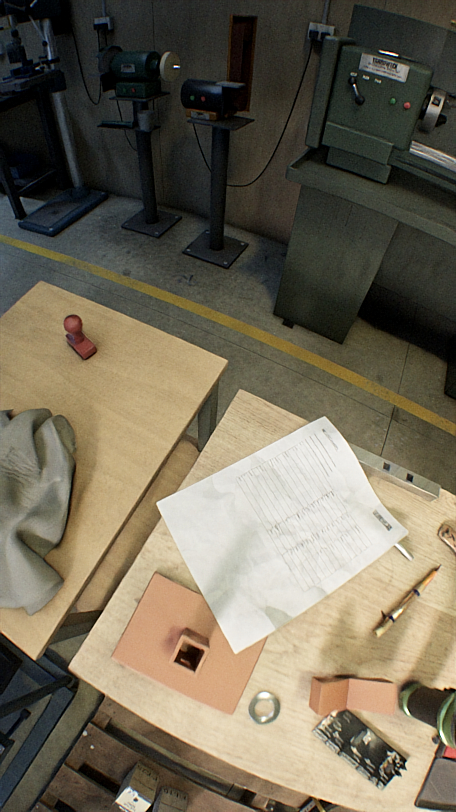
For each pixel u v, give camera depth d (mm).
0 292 1865
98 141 2080
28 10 1068
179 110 1675
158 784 707
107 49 1254
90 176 2387
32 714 886
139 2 1174
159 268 1961
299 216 1273
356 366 1645
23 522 376
